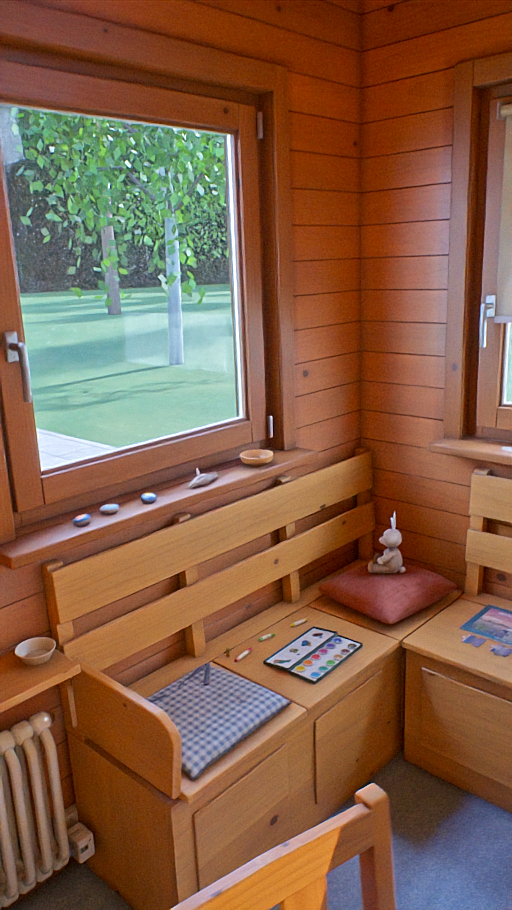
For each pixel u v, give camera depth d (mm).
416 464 2566
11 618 1724
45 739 1692
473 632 2204
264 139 2138
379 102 2354
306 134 2227
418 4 2194
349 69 2331
